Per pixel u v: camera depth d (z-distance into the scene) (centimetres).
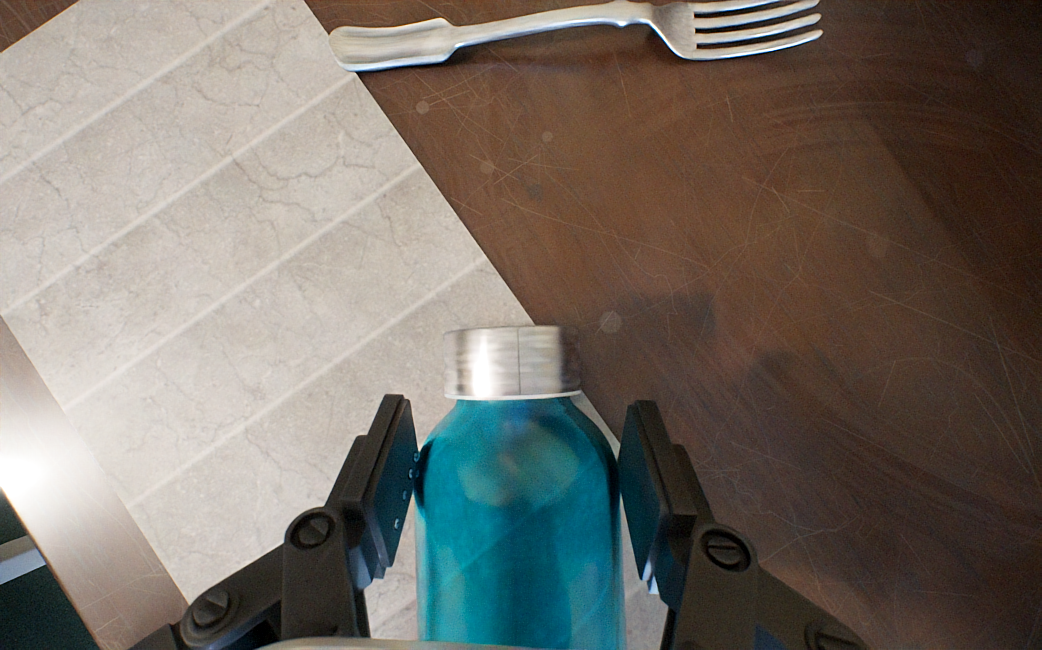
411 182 18.0
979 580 17.2
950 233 17.9
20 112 18.3
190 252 18.0
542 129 18.2
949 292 17.8
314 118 18.2
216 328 17.8
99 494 17.6
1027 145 18.0
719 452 17.5
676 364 17.7
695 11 18.1
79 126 18.2
